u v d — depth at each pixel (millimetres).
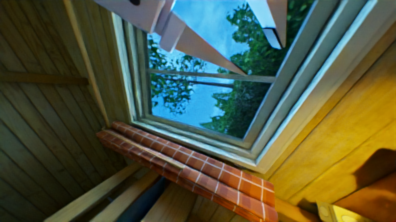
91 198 364
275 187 427
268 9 72
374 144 257
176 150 452
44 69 635
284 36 93
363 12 179
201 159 413
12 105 549
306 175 356
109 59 563
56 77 627
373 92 227
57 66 680
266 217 266
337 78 214
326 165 319
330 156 305
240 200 299
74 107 750
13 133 554
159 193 520
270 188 326
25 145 583
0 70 487
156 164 394
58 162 687
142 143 506
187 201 389
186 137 544
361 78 228
